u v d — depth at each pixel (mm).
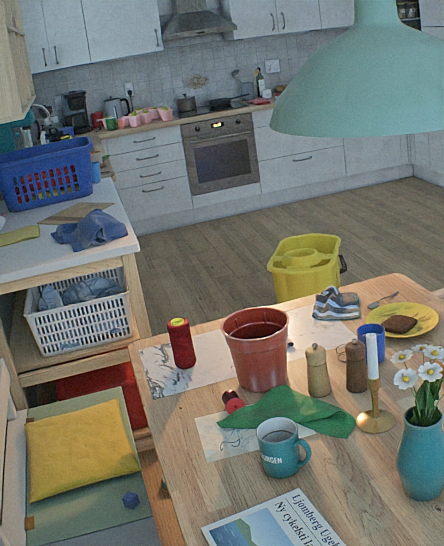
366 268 3921
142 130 4730
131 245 2083
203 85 5402
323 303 1832
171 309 3675
